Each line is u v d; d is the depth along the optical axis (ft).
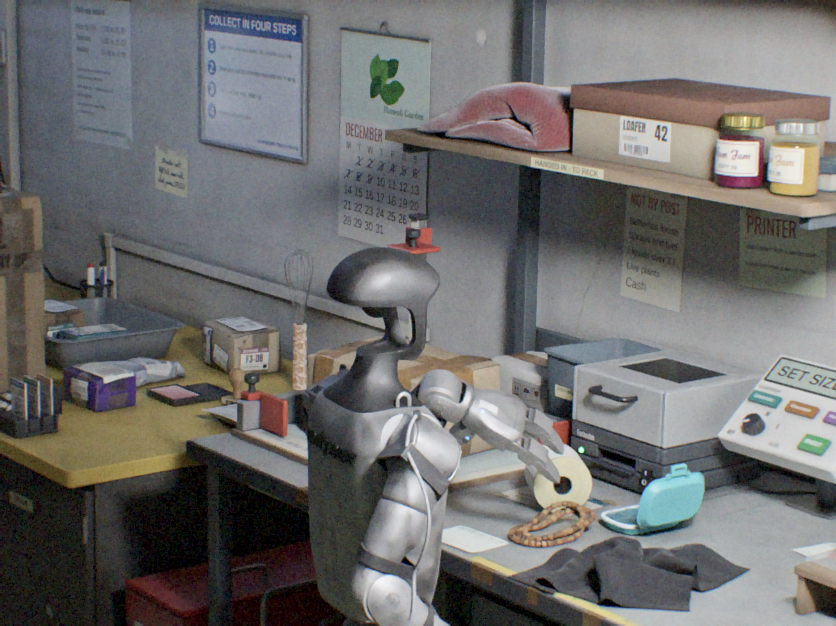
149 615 11.932
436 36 13.150
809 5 10.646
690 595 8.900
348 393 8.651
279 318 14.998
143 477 12.288
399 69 13.484
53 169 17.547
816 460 9.713
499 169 12.801
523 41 12.127
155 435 12.770
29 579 12.814
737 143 9.590
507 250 12.830
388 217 13.769
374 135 13.788
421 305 8.581
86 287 15.777
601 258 12.144
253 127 14.939
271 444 11.044
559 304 12.494
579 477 10.012
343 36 13.940
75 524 12.225
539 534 9.735
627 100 10.325
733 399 10.421
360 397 8.592
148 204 16.326
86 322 15.564
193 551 12.607
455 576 9.637
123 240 16.610
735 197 9.549
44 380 12.813
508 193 12.758
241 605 11.856
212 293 15.705
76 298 16.805
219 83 15.238
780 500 10.345
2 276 13.378
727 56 11.149
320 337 14.601
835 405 9.909
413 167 13.485
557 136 10.753
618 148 10.437
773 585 9.090
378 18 13.620
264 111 14.799
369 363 8.649
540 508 10.124
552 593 8.924
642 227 11.828
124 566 12.319
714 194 9.655
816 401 9.996
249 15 14.811
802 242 10.866
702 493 9.733
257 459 10.890
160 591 11.915
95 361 13.662
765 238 11.074
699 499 9.742
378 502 8.316
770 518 10.048
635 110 10.288
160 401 13.591
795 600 8.906
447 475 8.330
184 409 13.401
